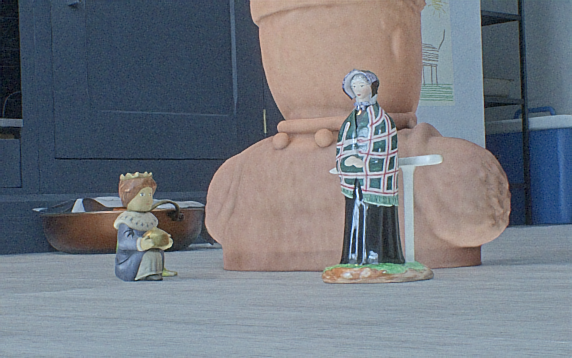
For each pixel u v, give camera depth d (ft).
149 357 1.820
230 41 9.614
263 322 2.337
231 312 2.605
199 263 5.376
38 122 8.390
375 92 3.578
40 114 8.403
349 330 2.124
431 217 4.167
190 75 9.331
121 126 8.848
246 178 4.494
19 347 2.039
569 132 12.413
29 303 3.134
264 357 1.767
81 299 3.216
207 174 9.363
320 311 2.549
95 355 1.875
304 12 4.306
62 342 2.095
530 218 12.492
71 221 7.331
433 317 2.319
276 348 1.879
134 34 8.998
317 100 4.359
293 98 4.409
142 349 1.935
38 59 8.411
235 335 2.105
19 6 8.331
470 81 11.080
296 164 4.312
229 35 9.610
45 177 8.408
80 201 7.829
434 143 4.243
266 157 4.416
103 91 8.793
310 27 4.296
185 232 7.335
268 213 4.391
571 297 2.700
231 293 3.237
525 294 2.836
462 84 11.002
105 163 8.742
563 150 12.406
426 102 10.663
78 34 8.637
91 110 8.682
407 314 2.404
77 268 5.311
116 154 8.808
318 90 4.335
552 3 13.453
